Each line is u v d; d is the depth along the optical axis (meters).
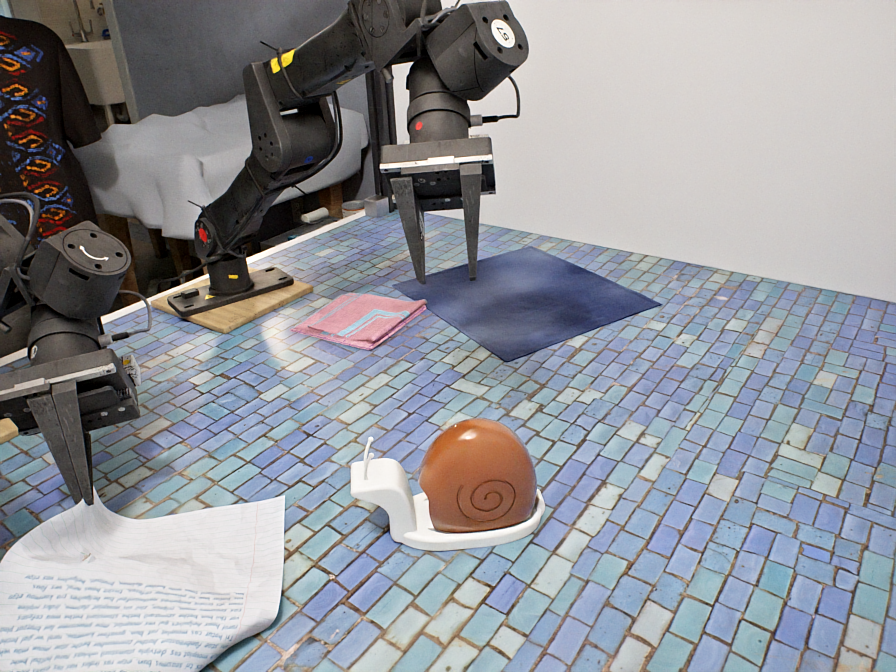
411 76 0.667
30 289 0.629
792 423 0.777
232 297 1.086
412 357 0.939
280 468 0.738
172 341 1.005
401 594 0.583
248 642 0.547
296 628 0.557
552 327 0.996
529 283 1.140
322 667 0.525
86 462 0.596
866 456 0.722
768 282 1.114
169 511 0.684
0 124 1.687
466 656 0.529
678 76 1.086
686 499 0.674
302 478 0.722
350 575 0.604
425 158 0.618
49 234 1.836
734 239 1.135
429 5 0.650
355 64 0.706
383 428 0.796
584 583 0.587
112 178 2.166
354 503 0.685
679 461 0.725
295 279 1.193
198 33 2.886
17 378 0.596
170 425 0.816
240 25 2.737
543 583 0.589
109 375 0.619
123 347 0.994
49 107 1.760
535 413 0.812
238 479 0.724
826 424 0.773
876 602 0.559
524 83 1.242
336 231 1.407
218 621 0.532
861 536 0.623
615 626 0.548
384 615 0.565
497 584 0.589
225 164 2.053
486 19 0.595
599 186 1.236
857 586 0.574
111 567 0.563
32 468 0.753
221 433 0.798
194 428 0.809
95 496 0.649
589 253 1.252
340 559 0.621
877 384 0.841
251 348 0.978
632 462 0.726
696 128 1.101
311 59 0.744
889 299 1.036
